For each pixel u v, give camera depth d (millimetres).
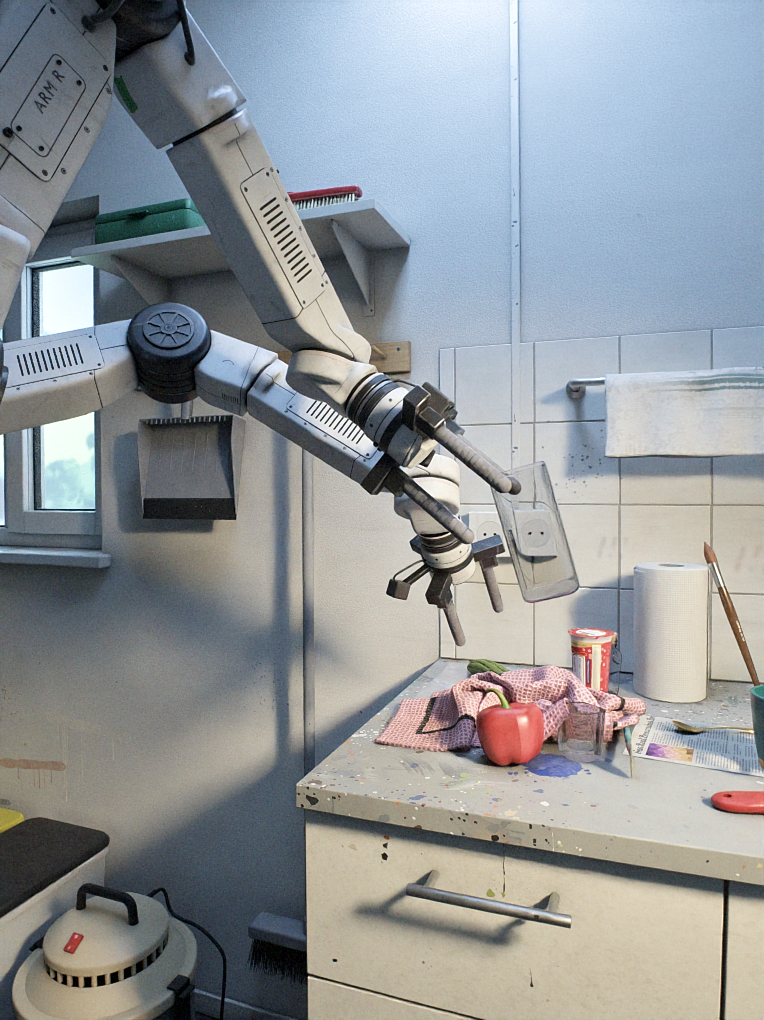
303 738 1465
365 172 1385
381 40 1366
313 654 1366
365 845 766
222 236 665
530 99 1267
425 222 1344
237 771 1524
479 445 1312
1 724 1775
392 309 1372
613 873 673
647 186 1201
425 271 1346
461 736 874
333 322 734
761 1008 628
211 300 1519
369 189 1383
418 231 1349
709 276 1170
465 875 726
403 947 753
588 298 1241
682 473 1188
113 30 508
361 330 1396
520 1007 708
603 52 1220
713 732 922
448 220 1328
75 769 1690
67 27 475
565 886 689
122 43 537
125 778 1635
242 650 1512
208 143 599
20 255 422
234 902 1537
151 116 587
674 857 634
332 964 784
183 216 1327
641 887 664
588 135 1233
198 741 1559
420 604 1366
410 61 1346
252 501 1494
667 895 656
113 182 1607
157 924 1280
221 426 1474
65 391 831
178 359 860
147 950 1227
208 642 1543
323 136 1416
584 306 1244
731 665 1168
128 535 1614
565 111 1246
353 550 1414
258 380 884
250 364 890
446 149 1325
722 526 1168
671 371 1191
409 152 1352
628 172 1211
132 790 1629
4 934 1318
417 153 1346
